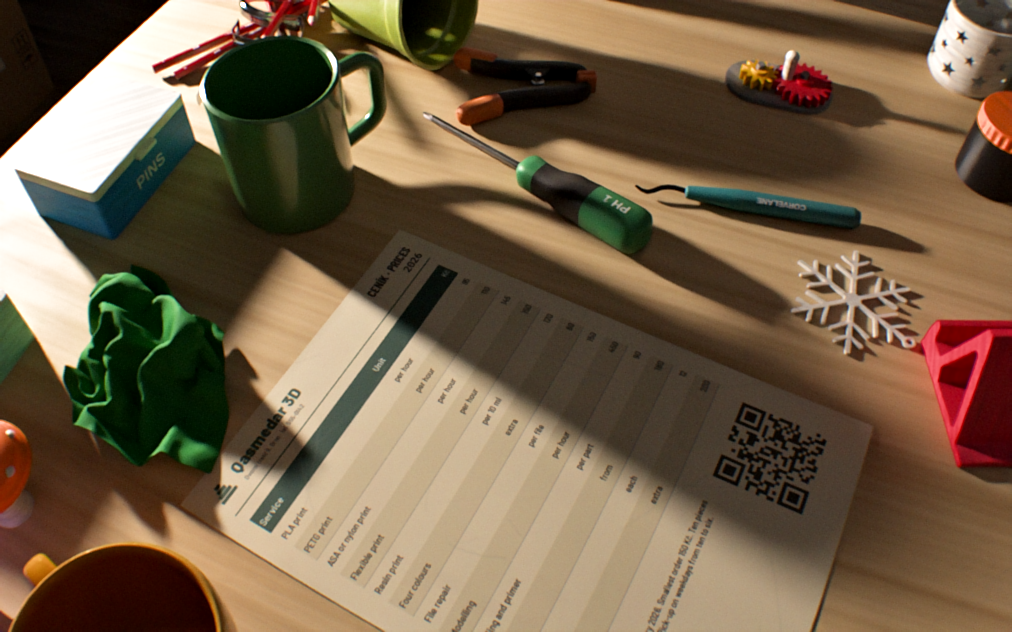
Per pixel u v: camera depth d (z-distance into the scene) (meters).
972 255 0.520
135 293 0.486
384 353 0.484
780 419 0.449
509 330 0.492
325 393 0.467
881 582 0.388
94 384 0.457
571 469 0.434
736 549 0.403
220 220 0.554
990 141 0.529
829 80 0.617
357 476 0.434
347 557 0.405
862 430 0.442
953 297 0.499
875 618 0.377
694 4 0.704
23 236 0.548
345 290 0.514
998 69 0.597
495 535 0.412
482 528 0.414
